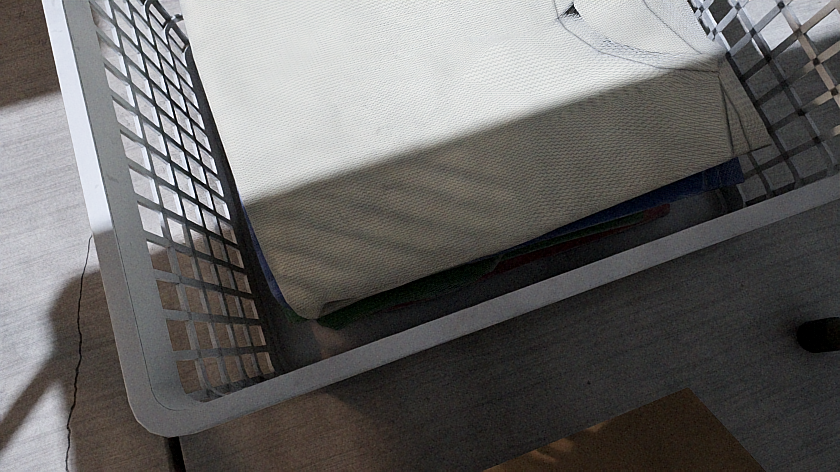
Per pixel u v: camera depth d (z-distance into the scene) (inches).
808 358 18.04
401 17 15.58
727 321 18.37
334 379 10.34
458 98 14.97
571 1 15.87
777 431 17.48
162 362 11.08
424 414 17.69
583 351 18.15
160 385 10.71
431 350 18.20
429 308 18.39
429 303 18.43
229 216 18.39
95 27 13.68
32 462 17.41
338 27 15.45
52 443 17.55
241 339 18.34
